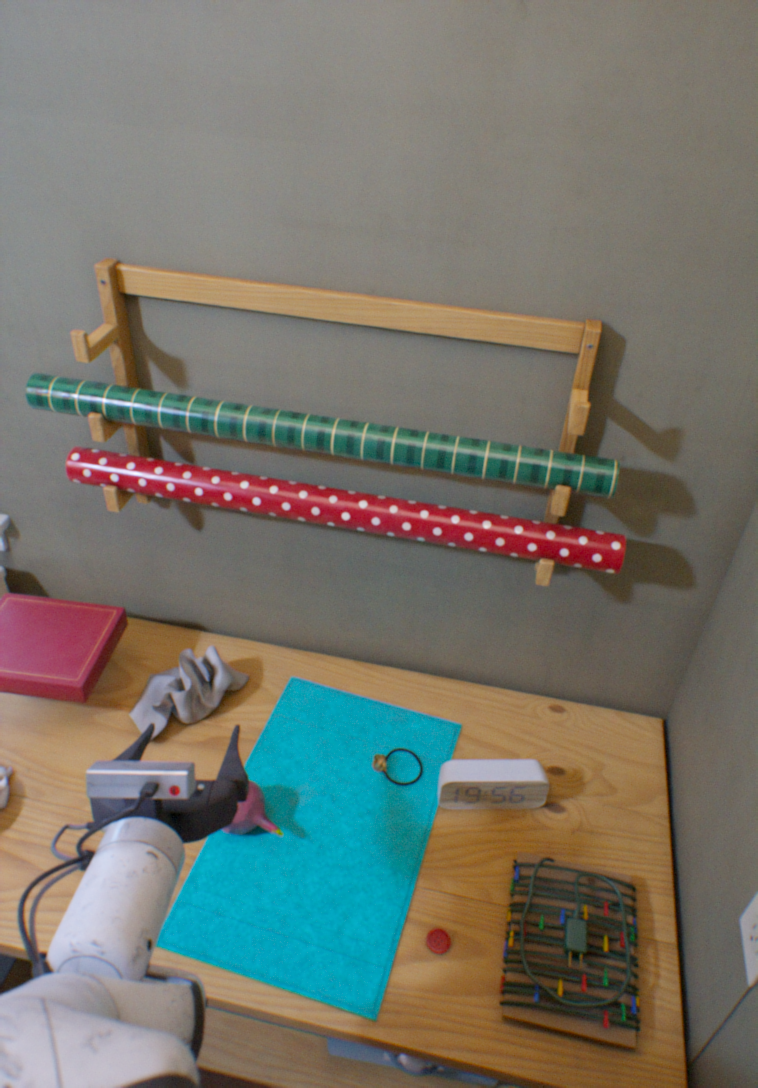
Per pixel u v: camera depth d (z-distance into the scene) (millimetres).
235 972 969
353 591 1291
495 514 1063
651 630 1211
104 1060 408
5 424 1231
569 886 1053
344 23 814
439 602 1267
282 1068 1366
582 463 965
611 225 878
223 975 967
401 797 1166
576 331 943
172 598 1391
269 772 1188
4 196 1005
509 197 882
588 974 956
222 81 871
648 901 1064
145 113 908
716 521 1074
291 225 951
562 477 967
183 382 1117
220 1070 1361
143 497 1219
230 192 943
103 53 879
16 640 1197
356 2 801
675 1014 956
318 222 942
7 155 972
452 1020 940
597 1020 928
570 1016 930
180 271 1012
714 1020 870
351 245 951
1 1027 411
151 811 715
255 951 988
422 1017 941
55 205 998
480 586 1229
